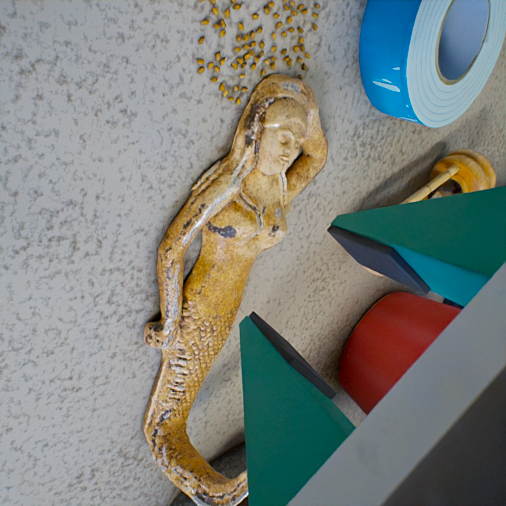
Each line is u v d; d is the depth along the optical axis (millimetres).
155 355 219
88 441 214
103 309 191
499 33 249
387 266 121
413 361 292
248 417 105
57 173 158
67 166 159
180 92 175
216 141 194
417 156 294
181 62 171
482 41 242
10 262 160
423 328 301
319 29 205
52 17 139
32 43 139
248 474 92
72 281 177
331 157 243
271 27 189
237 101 191
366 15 217
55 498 215
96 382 204
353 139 248
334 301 299
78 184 164
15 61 138
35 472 202
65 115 152
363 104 242
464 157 290
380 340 310
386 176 281
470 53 246
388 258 113
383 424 52
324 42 209
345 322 319
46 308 175
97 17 147
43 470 204
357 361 319
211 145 193
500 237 85
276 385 105
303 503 52
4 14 132
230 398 270
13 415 184
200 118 185
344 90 230
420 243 102
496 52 255
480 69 251
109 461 228
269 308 260
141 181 179
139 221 186
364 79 233
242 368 121
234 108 193
